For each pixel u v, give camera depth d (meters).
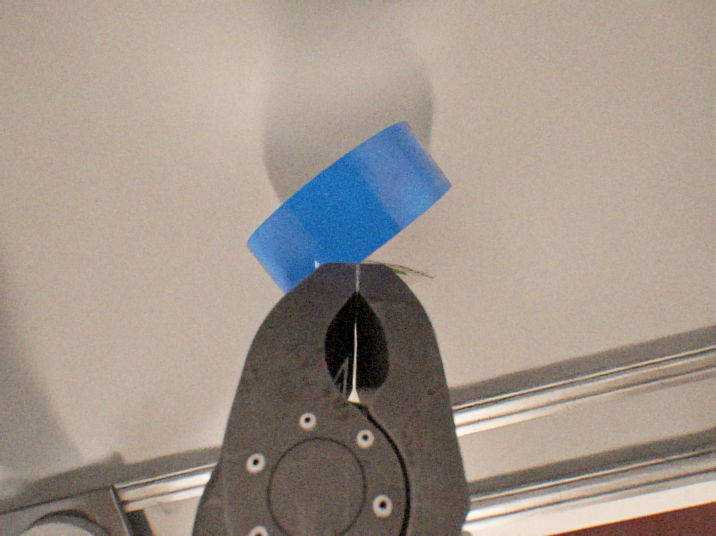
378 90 0.306
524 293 0.326
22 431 0.365
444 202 0.317
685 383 0.311
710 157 0.304
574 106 0.302
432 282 0.327
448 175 0.314
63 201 0.330
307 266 0.204
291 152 0.316
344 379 0.173
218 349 0.344
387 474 0.093
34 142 0.324
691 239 0.313
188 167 0.321
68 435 0.363
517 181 0.312
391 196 0.195
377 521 0.085
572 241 0.318
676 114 0.300
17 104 0.320
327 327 0.130
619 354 0.330
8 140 0.324
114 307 0.342
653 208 0.311
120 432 0.361
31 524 0.349
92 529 0.341
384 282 0.156
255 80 0.309
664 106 0.299
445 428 0.102
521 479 0.351
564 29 0.294
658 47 0.293
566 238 0.317
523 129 0.306
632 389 0.313
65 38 0.310
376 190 0.193
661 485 0.324
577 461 0.346
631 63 0.296
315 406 0.106
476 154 0.310
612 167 0.308
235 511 0.086
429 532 0.084
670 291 0.320
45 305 0.345
